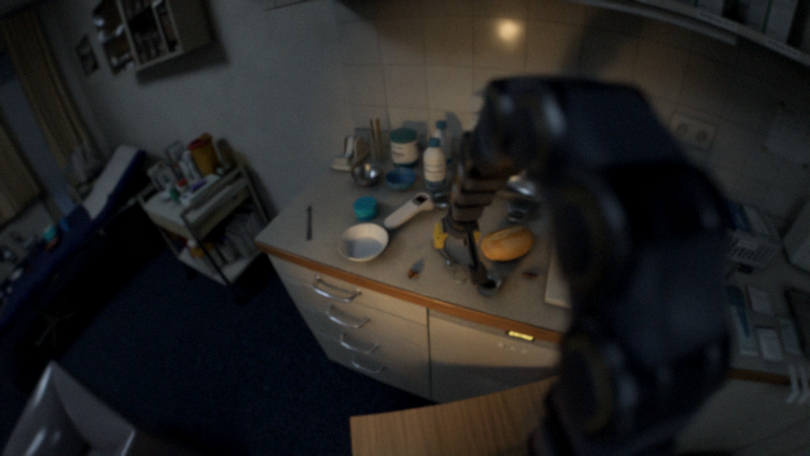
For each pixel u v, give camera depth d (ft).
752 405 1.392
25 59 4.388
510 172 0.782
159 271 6.725
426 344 2.714
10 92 4.494
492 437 1.706
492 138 0.606
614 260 0.267
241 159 5.330
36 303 4.644
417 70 2.979
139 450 1.810
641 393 0.244
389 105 3.396
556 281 1.955
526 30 2.285
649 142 0.299
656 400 0.241
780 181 1.703
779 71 1.217
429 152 2.705
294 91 3.818
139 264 6.999
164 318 5.627
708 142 2.010
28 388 3.902
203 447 3.698
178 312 5.736
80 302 6.064
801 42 0.680
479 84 2.817
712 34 1.003
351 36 2.982
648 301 0.248
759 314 1.425
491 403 1.877
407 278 2.214
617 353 0.269
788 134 1.431
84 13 4.337
